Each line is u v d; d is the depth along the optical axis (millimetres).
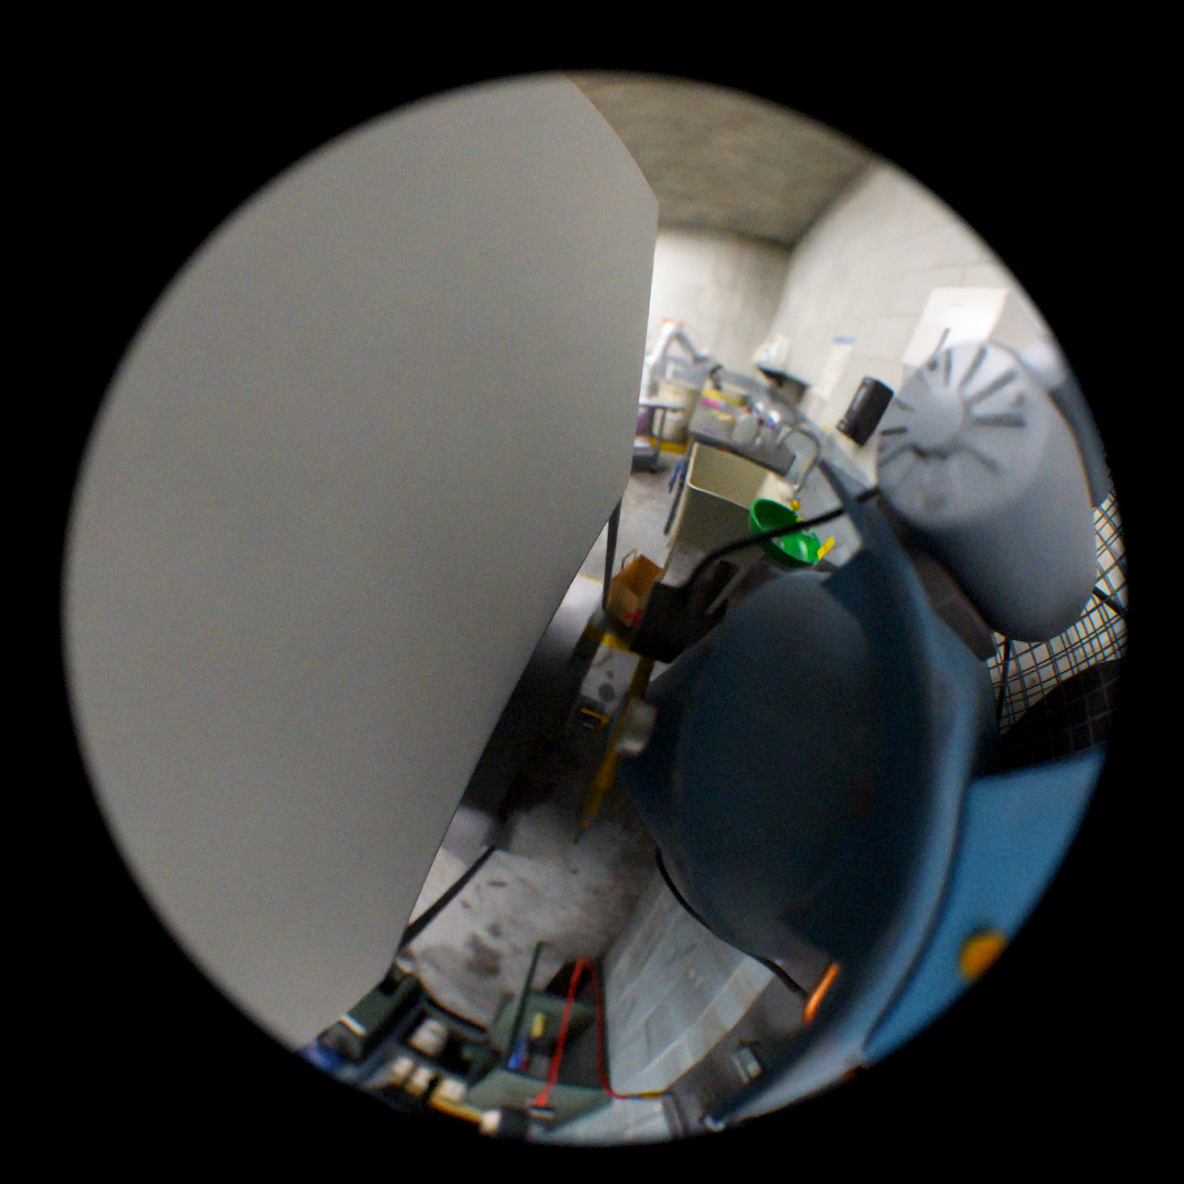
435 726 223
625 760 433
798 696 126
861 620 122
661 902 548
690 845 120
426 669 192
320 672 88
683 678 261
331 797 87
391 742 157
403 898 151
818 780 87
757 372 1647
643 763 285
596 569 1682
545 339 146
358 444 73
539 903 662
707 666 205
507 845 835
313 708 83
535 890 706
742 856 91
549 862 802
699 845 114
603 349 237
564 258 83
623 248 109
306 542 67
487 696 333
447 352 85
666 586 298
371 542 107
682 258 812
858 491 146
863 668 102
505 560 269
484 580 243
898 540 111
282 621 61
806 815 80
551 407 216
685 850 123
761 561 737
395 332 51
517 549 285
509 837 860
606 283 145
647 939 413
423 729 202
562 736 1152
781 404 1069
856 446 429
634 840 871
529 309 108
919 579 87
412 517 131
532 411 193
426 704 201
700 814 126
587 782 1034
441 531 163
